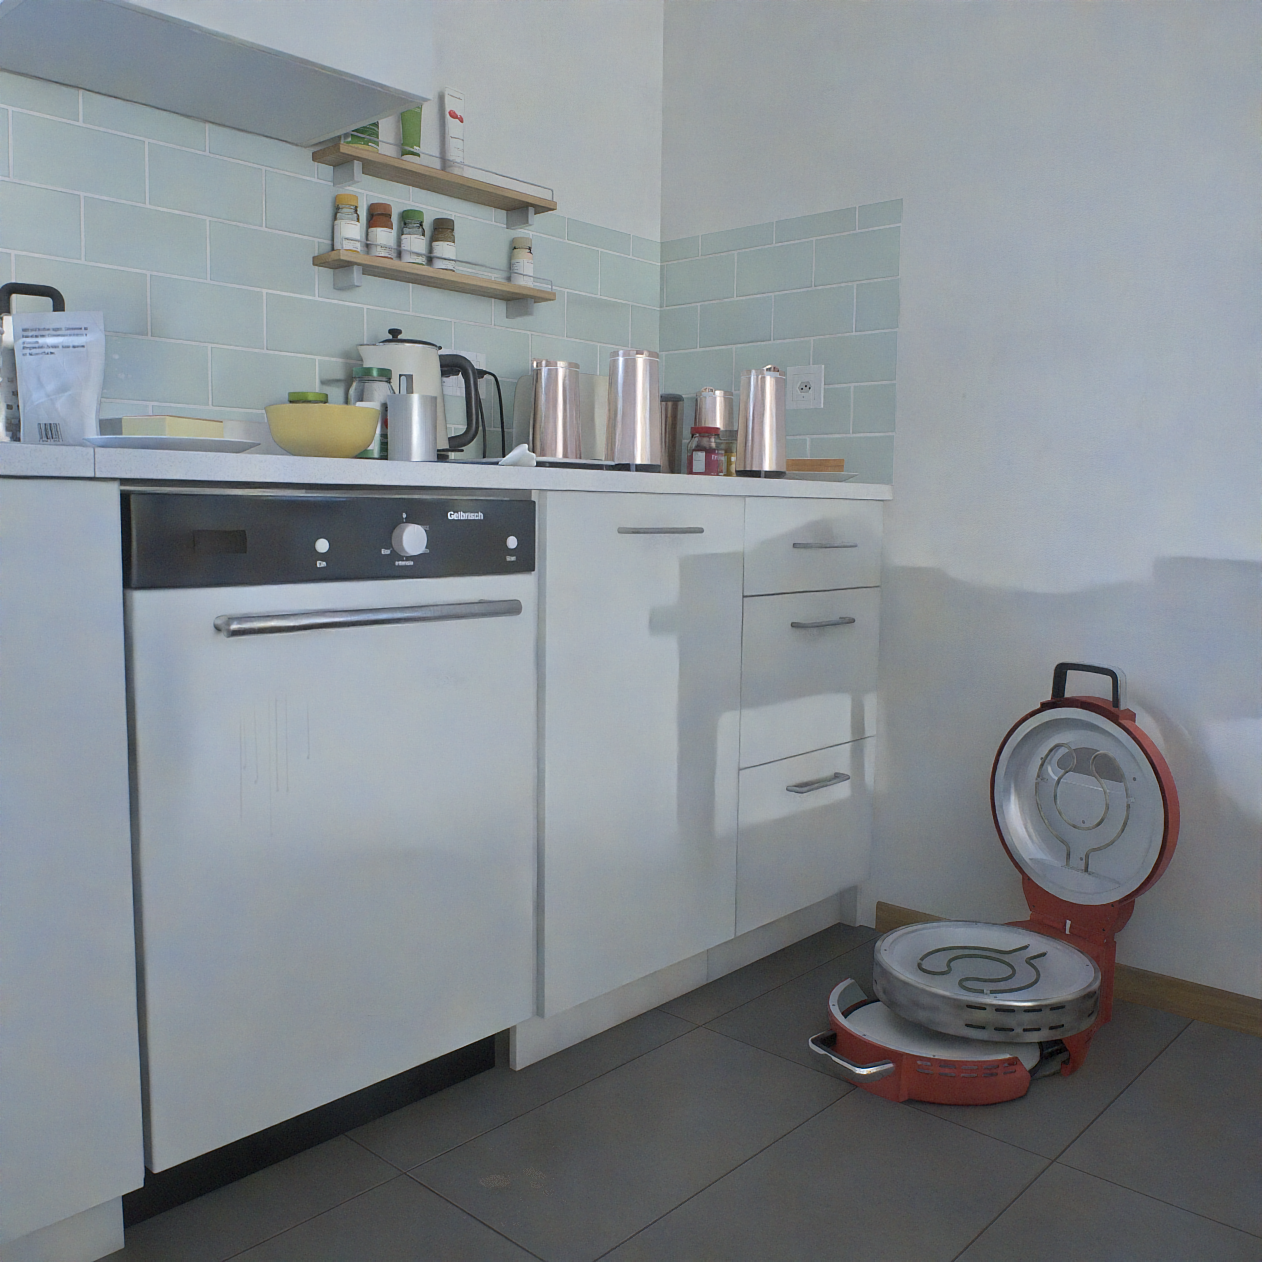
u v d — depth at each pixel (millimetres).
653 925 1877
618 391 1838
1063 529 2072
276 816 1361
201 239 1845
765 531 2021
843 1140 1573
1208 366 1892
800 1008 1996
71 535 1155
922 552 2262
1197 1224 1382
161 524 1227
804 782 2172
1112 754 1939
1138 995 2021
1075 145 2011
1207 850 1941
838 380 2358
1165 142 1912
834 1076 1754
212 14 1473
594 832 1757
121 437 1284
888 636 2324
